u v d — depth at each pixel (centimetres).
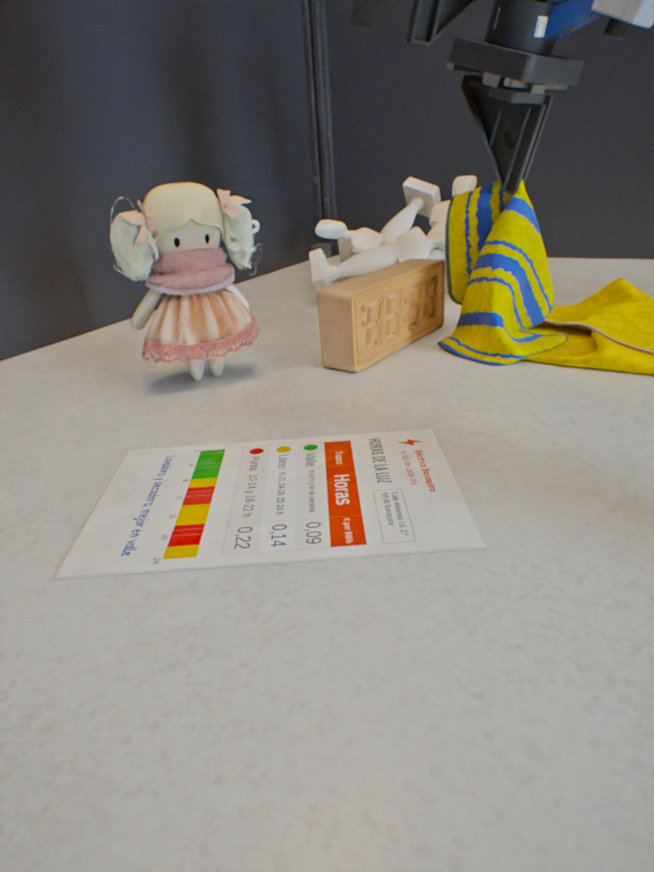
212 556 31.9
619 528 32.1
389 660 24.8
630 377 51.8
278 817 19.2
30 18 65.7
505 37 50.7
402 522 33.7
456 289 63.3
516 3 49.3
